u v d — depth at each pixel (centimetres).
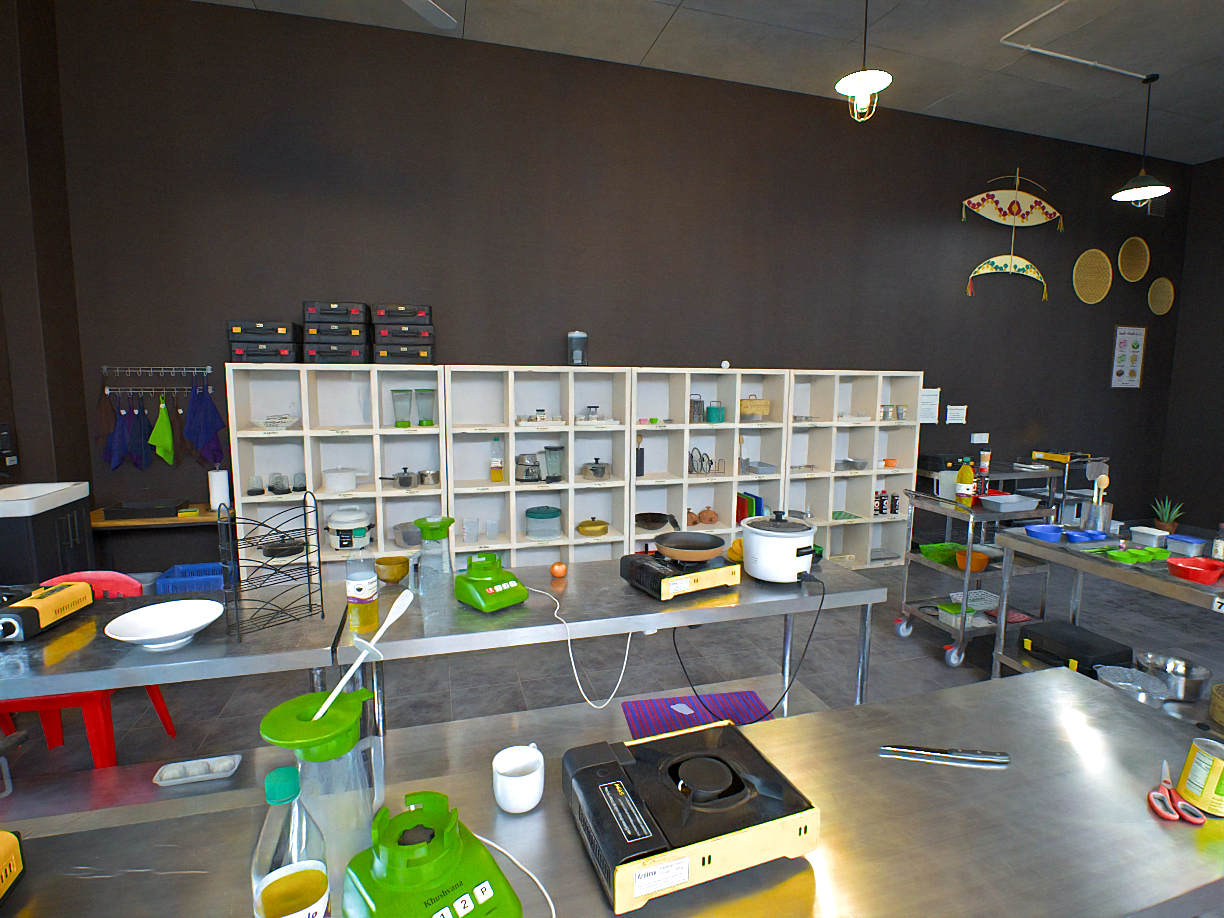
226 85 357.4
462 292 410.8
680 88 435.6
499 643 179.7
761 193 463.4
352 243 387.9
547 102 410.9
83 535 311.5
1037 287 552.2
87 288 350.3
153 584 358.1
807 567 217.9
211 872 89.7
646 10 358.9
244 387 370.4
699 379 466.6
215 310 370.7
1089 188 556.1
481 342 418.4
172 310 364.1
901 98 467.8
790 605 207.2
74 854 92.1
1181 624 380.8
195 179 359.0
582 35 386.5
